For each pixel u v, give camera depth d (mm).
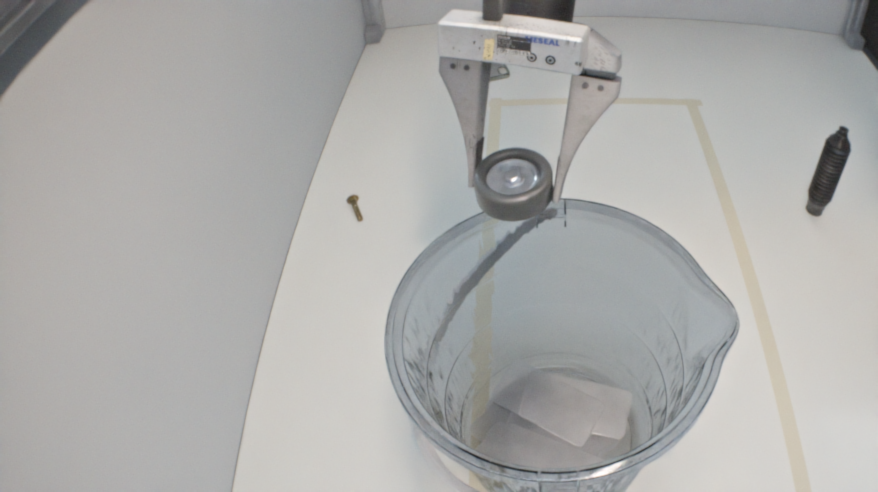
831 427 769
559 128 1134
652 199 1019
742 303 891
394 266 940
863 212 1008
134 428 516
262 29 800
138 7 475
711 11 1396
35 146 355
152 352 563
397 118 1169
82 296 440
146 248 553
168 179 591
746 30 1395
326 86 1119
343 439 770
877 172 1076
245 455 751
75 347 427
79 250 434
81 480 415
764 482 728
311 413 792
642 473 742
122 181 499
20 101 324
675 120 1151
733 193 1029
